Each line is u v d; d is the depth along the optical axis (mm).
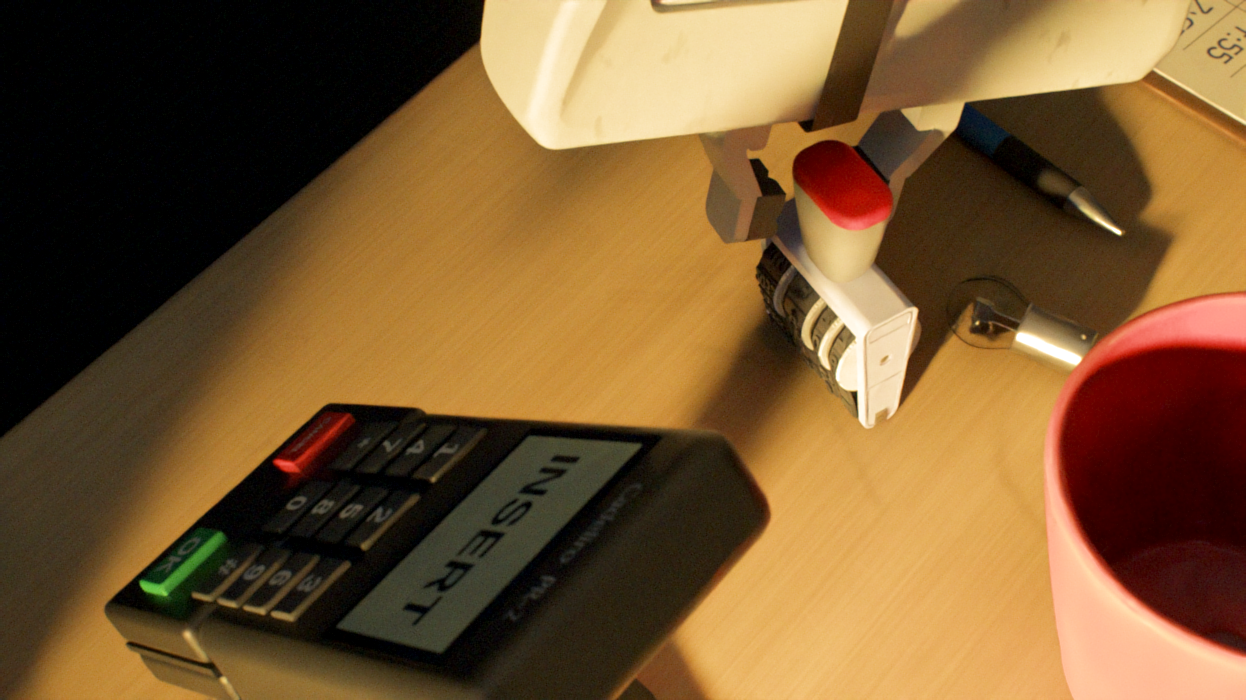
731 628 577
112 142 2012
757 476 608
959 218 666
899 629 575
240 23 2107
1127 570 575
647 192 679
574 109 510
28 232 1946
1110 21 569
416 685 384
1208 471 562
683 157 688
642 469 405
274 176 1977
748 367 633
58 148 2009
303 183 1969
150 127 2022
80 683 577
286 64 2068
